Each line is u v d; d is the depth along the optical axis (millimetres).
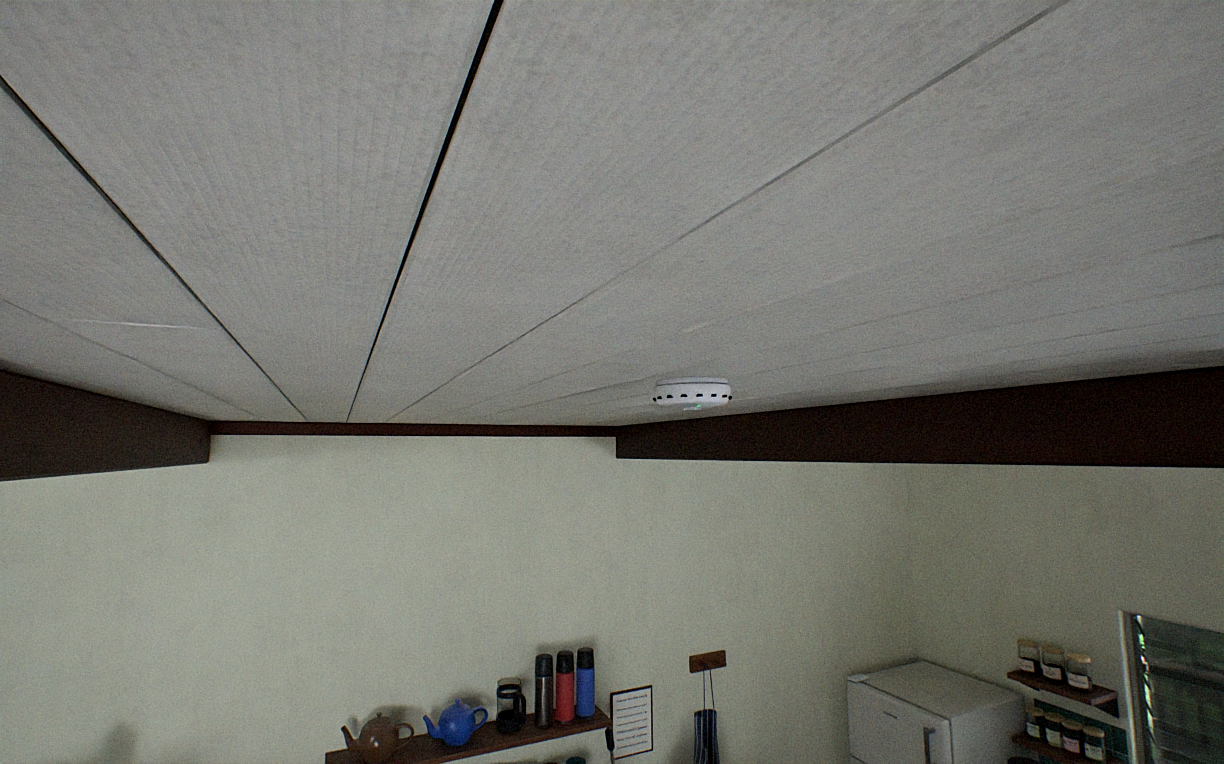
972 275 391
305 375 875
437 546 2380
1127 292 438
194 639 2012
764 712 2917
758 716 2900
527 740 2226
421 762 2066
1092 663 2602
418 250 336
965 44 165
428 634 2324
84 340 594
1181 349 707
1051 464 1068
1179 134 214
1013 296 447
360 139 215
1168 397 915
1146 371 921
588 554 2640
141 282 391
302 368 802
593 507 2678
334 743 2144
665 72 178
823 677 3094
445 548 2392
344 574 2228
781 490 3128
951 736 2565
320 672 2155
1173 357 773
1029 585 2861
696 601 2836
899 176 247
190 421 1801
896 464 3509
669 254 347
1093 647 2602
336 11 152
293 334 570
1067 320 535
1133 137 216
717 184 255
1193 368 891
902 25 158
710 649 2835
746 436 1884
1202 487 2295
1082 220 296
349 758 2084
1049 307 484
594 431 2707
